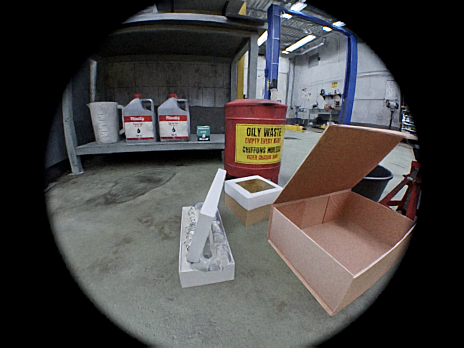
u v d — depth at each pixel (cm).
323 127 650.9
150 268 35.4
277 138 72.4
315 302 28.5
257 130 68.3
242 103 66.0
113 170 101.6
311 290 30.7
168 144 103.6
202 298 29.6
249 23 84.8
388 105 438.0
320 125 729.6
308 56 823.3
